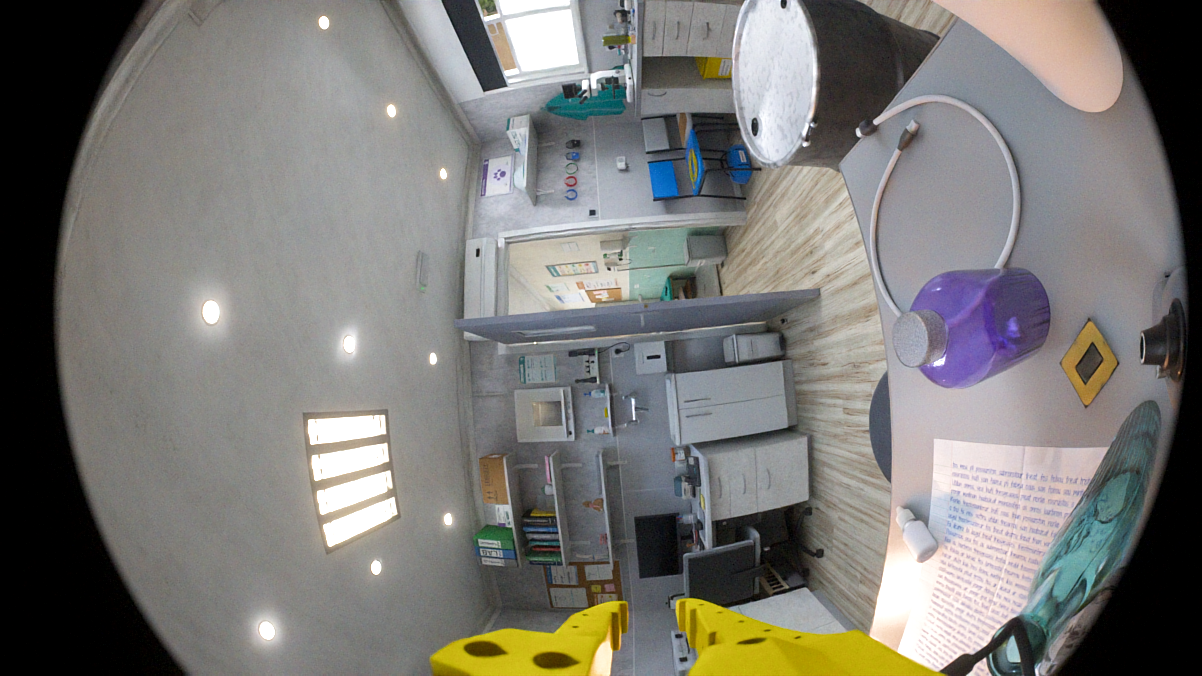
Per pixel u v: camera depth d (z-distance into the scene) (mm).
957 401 188
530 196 2706
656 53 1761
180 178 379
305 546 763
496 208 2884
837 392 1631
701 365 2571
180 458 340
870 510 1226
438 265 2354
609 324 2093
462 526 2108
